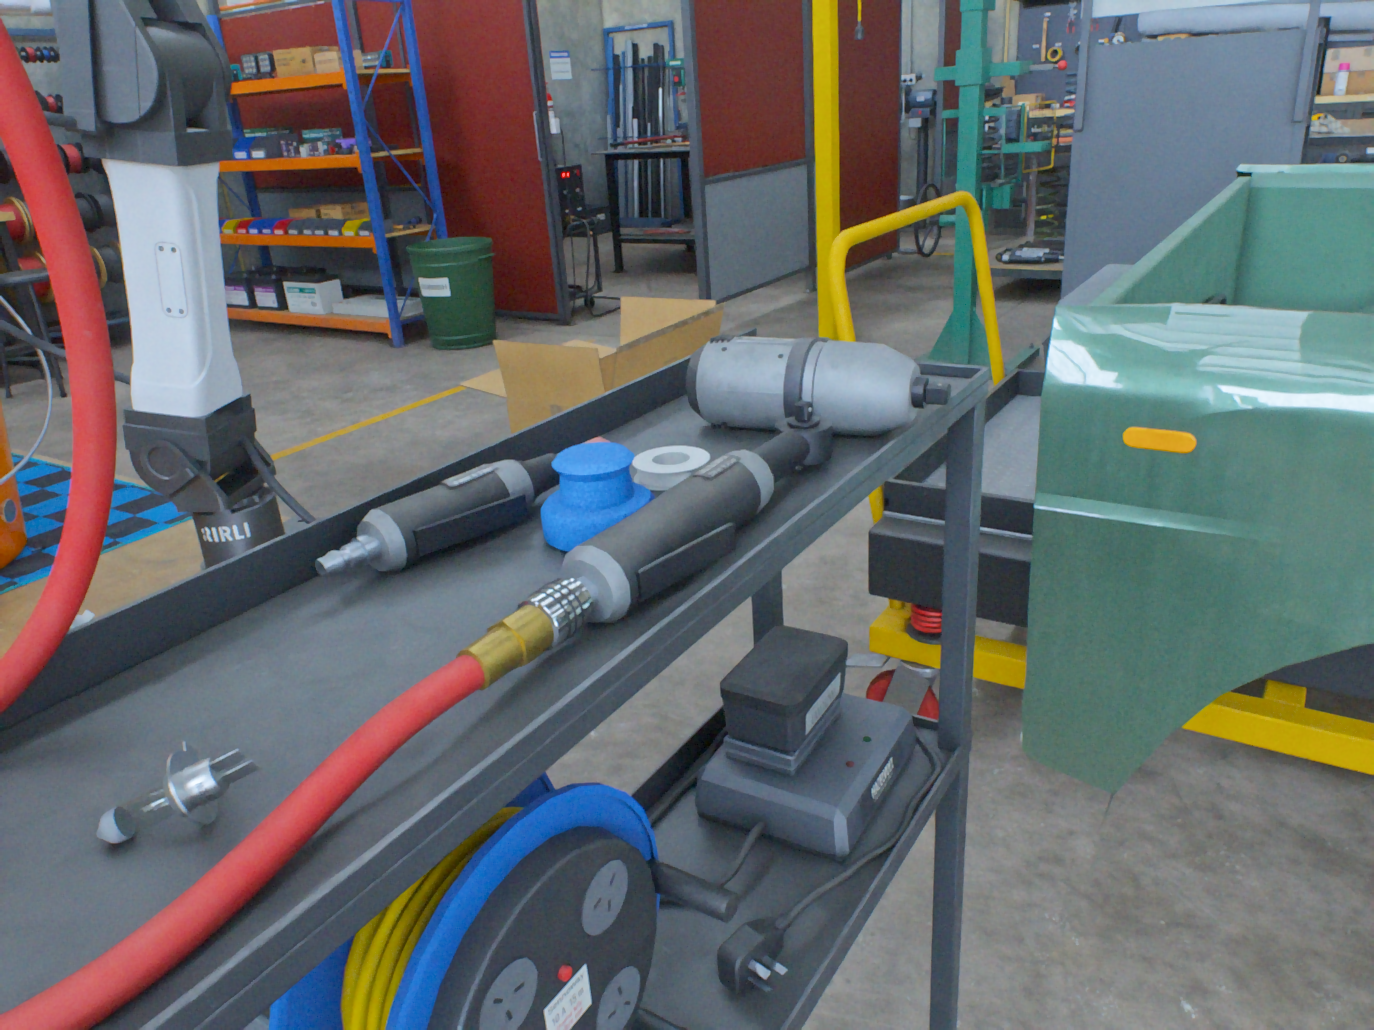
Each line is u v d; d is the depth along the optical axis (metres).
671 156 7.158
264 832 0.339
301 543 0.558
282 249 7.280
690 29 4.950
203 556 0.786
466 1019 0.488
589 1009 0.581
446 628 0.502
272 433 4.370
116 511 0.978
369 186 5.476
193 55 0.666
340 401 4.787
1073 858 1.705
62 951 0.320
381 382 5.075
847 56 6.340
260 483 0.794
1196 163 3.825
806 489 0.641
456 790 0.367
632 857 0.595
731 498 0.560
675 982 0.735
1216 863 1.672
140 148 0.657
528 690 0.443
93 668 0.471
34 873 0.355
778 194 5.977
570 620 0.457
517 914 0.509
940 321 5.485
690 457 0.673
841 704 0.961
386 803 0.377
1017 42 8.181
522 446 0.698
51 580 0.433
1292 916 1.559
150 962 0.298
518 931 0.512
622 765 2.027
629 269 7.875
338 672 0.469
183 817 0.378
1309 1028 1.379
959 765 0.955
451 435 4.166
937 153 8.041
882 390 0.687
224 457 0.761
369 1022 0.519
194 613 0.510
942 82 7.831
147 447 0.733
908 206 8.885
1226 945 1.517
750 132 5.607
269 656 0.488
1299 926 1.540
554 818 0.554
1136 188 3.965
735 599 0.525
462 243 5.823
